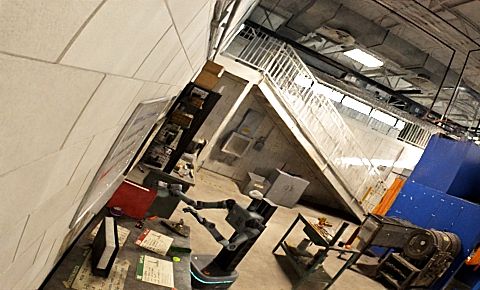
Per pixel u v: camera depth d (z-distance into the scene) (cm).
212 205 231.2
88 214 119.9
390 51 595.1
